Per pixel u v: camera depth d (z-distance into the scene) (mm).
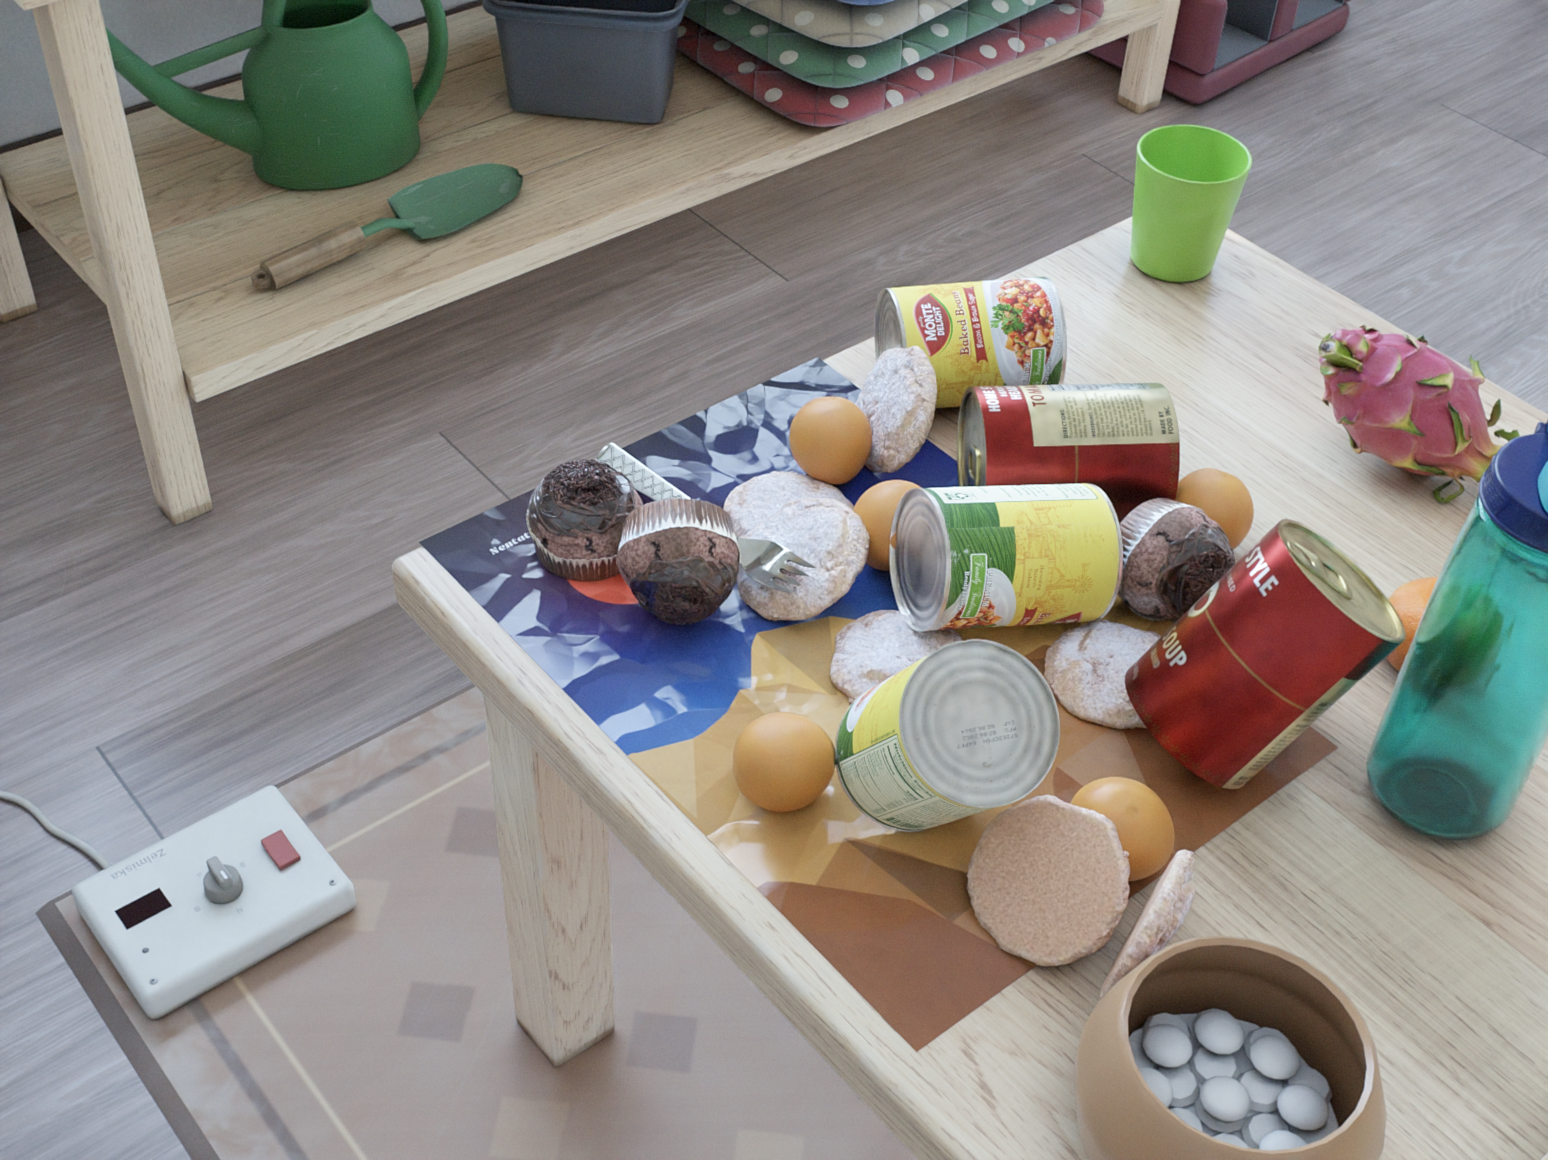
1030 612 976
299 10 1825
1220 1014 793
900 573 1008
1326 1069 793
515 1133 1280
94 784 1499
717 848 899
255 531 1726
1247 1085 779
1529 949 873
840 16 1893
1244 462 1131
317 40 1775
